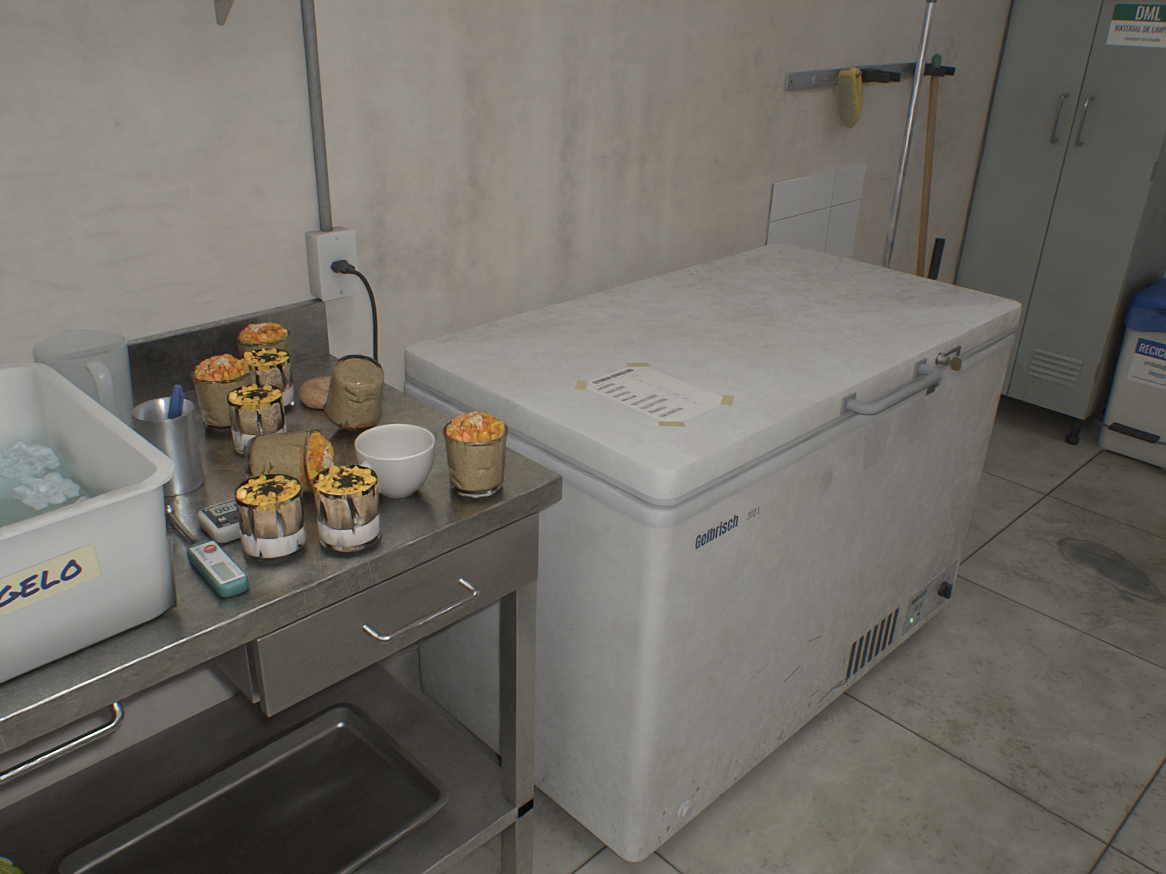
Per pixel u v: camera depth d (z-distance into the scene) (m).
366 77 1.663
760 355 1.790
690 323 1.936
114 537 0.976
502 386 1.626
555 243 2.109
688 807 1.759
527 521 1.354
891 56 2.798
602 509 1.488
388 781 1.665
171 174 1.489
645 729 1.589
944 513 2.211
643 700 1.563
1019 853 1.865
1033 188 3.296
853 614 2.031
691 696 1.646
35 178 1.360
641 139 2.188
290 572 1.138
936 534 2.220
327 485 1.160
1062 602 2.613
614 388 1.631
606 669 1.600
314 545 1.191
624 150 2.162
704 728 1.721
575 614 1.618
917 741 2.127
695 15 2.176
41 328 1.431
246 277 1.631
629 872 1.800
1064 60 3.116
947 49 3.009
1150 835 1.914
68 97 1.355
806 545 1.763
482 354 1.753
